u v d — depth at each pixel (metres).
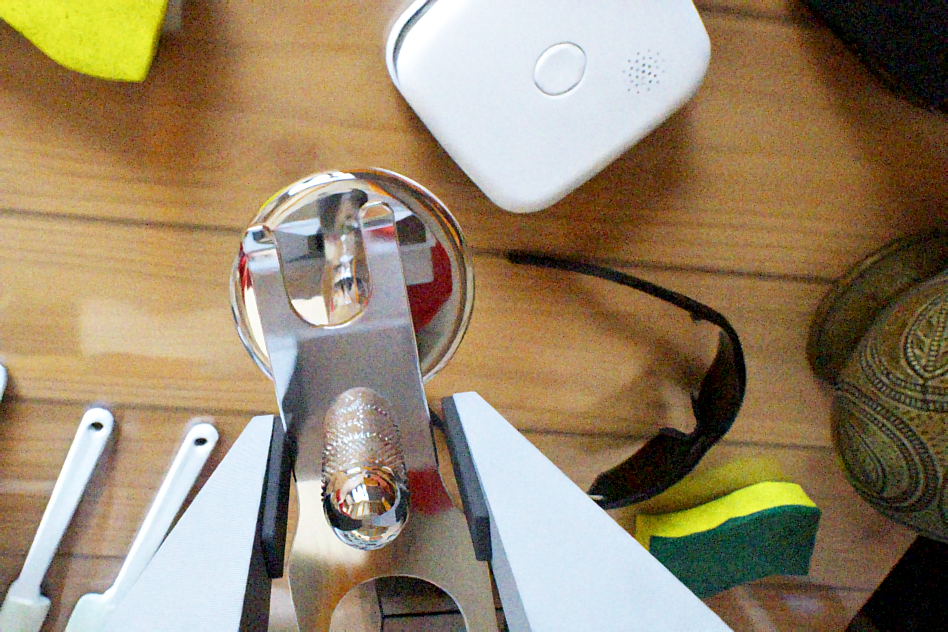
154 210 0.408
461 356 0.465
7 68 0.367
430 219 0.225
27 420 0.477
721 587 0.547
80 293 0.432
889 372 0.374
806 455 0.520
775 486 0.526
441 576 0.127
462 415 0.121
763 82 0.385
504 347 0.463
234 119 0.384
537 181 0.371
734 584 0.546
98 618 0.563
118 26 0.333
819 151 0.406
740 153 0.404
